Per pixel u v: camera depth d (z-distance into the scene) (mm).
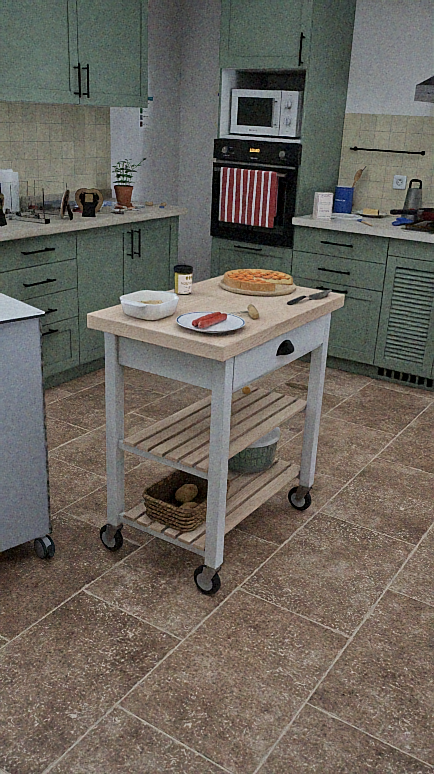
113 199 4671
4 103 3871
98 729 1795
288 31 3979
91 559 2470
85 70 3866
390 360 4189
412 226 3942
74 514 2737
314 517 2796
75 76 3817
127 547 2547
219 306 2319
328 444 3430
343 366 4436
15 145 3997
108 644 2082
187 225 5409
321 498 2939
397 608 2296
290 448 3369
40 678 1946
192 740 1777
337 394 4059
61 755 1720
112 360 2236
